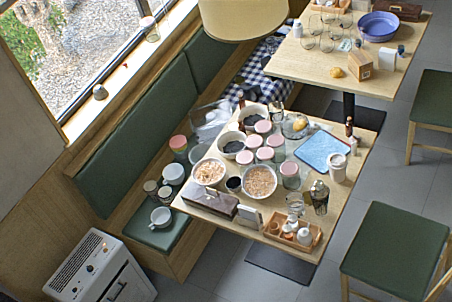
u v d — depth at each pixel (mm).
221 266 2865
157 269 2776
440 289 1935
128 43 2675
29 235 2264
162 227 2557
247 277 2788
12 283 2251
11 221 2151
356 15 2972
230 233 2998
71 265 2345
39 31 4249
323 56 2788
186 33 2878
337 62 2732
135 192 2847
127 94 2603
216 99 3228
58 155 2291
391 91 2512
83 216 2554
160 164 2951
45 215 2318
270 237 2076
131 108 2577
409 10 2809
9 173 2076
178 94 2868
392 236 2299
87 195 2427
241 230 2148
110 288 2403
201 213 2248
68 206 2437
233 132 2471
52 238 2399
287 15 1632
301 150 2360
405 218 2346
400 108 3385
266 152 2250
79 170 2356
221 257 2903
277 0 1544
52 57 4451
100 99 2461
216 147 2494
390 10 2842
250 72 3244
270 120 2544
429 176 2988
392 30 2804
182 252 2672
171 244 2506
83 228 2579
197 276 2853
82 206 2527
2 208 2092
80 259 2357
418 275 2155
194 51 2896
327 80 2655
